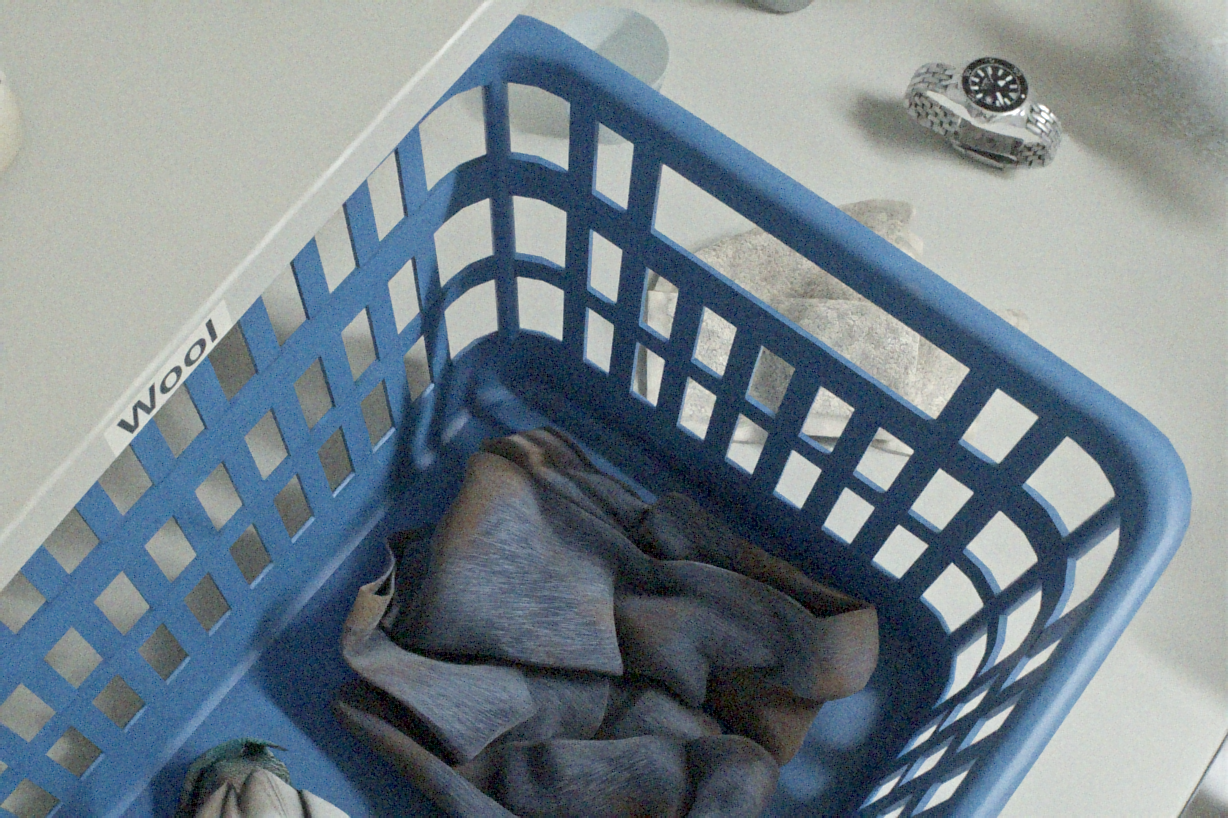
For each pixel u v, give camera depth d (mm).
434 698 849
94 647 780
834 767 890
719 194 739
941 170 1023
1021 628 921
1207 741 898
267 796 750
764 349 959
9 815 798
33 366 466
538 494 889
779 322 780
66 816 846
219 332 486
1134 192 1020
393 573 893
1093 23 1065
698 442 906
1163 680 910
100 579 751
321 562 923
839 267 721
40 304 472
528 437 909
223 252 478
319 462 859
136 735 860
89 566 738
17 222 482
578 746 851
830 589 839
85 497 708
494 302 990
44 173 488
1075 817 884
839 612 847
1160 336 984
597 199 802
